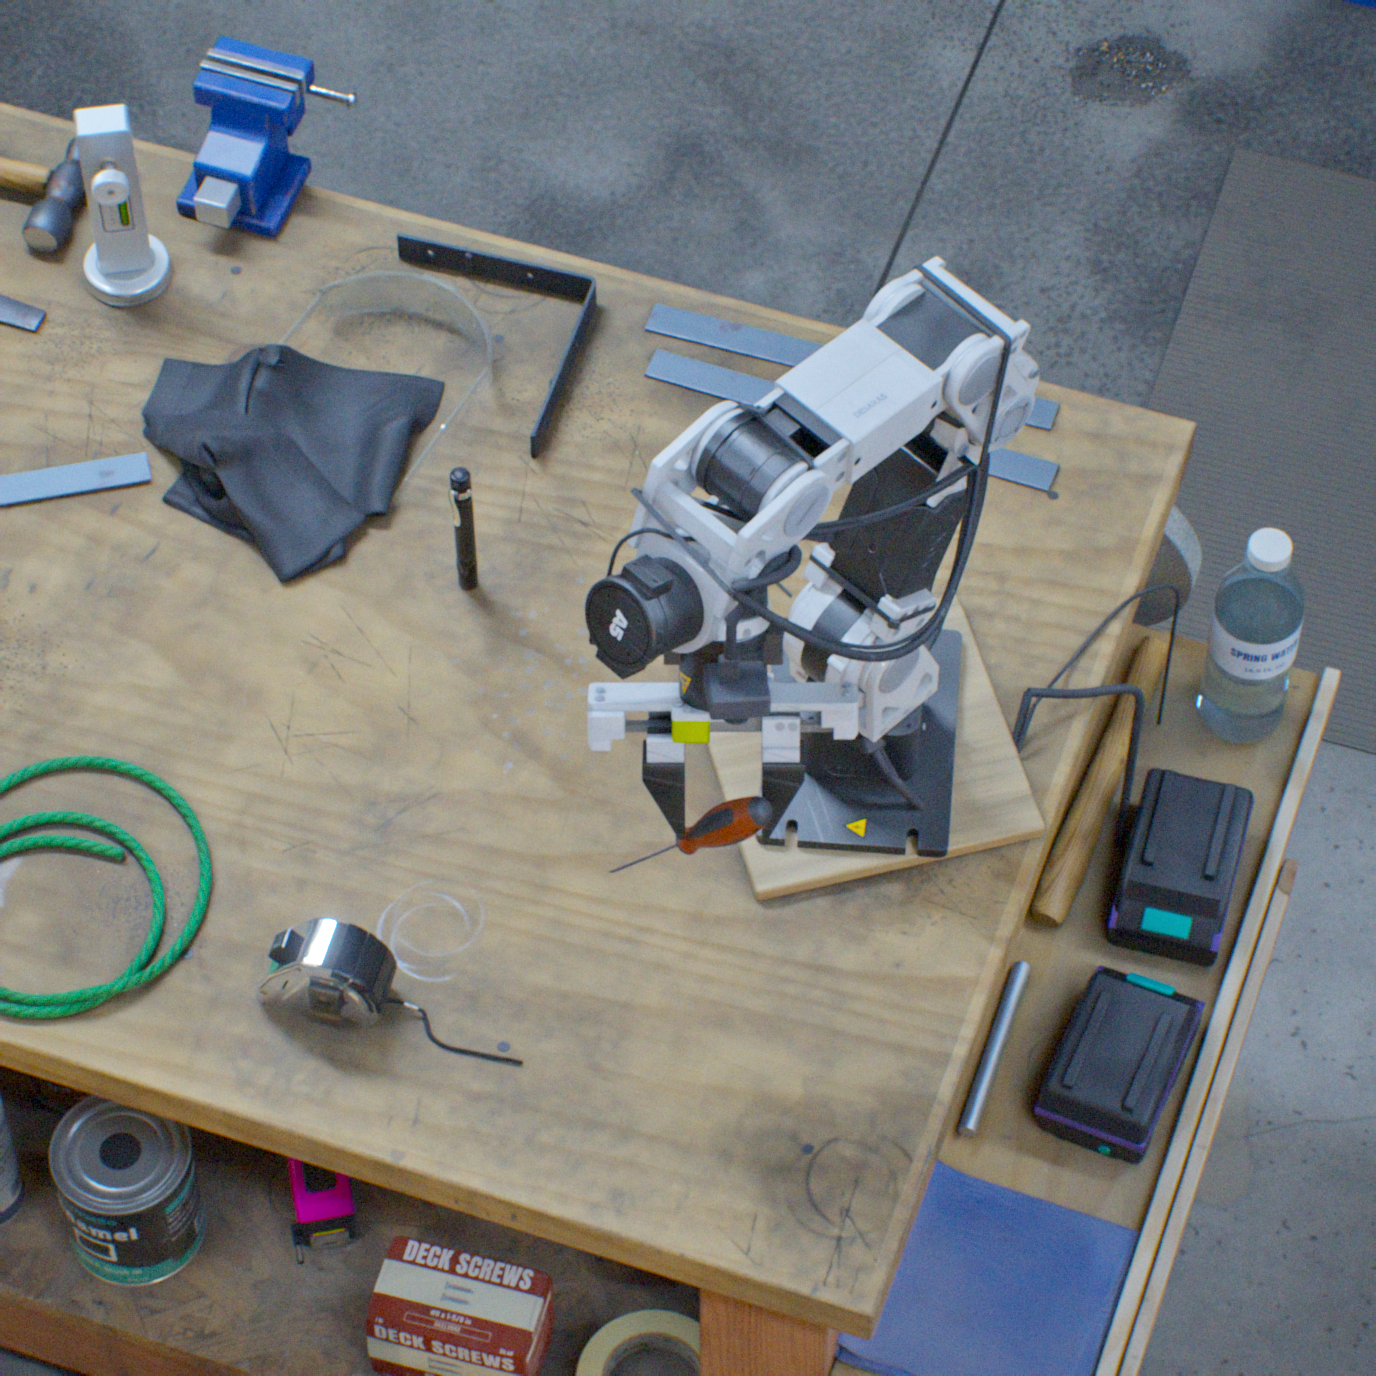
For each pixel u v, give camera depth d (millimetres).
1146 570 2896
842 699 2506
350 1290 3209
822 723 2516
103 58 4262
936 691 2795
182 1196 3148
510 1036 2668
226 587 2876
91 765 2785
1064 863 2953
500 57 4259
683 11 4295
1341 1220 3484
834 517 2908
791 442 2409
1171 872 2907
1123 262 4094
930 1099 2639
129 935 2714
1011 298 4068
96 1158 3140
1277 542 2884
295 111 3029
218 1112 2642
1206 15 4286
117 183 2904
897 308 2489
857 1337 2751
